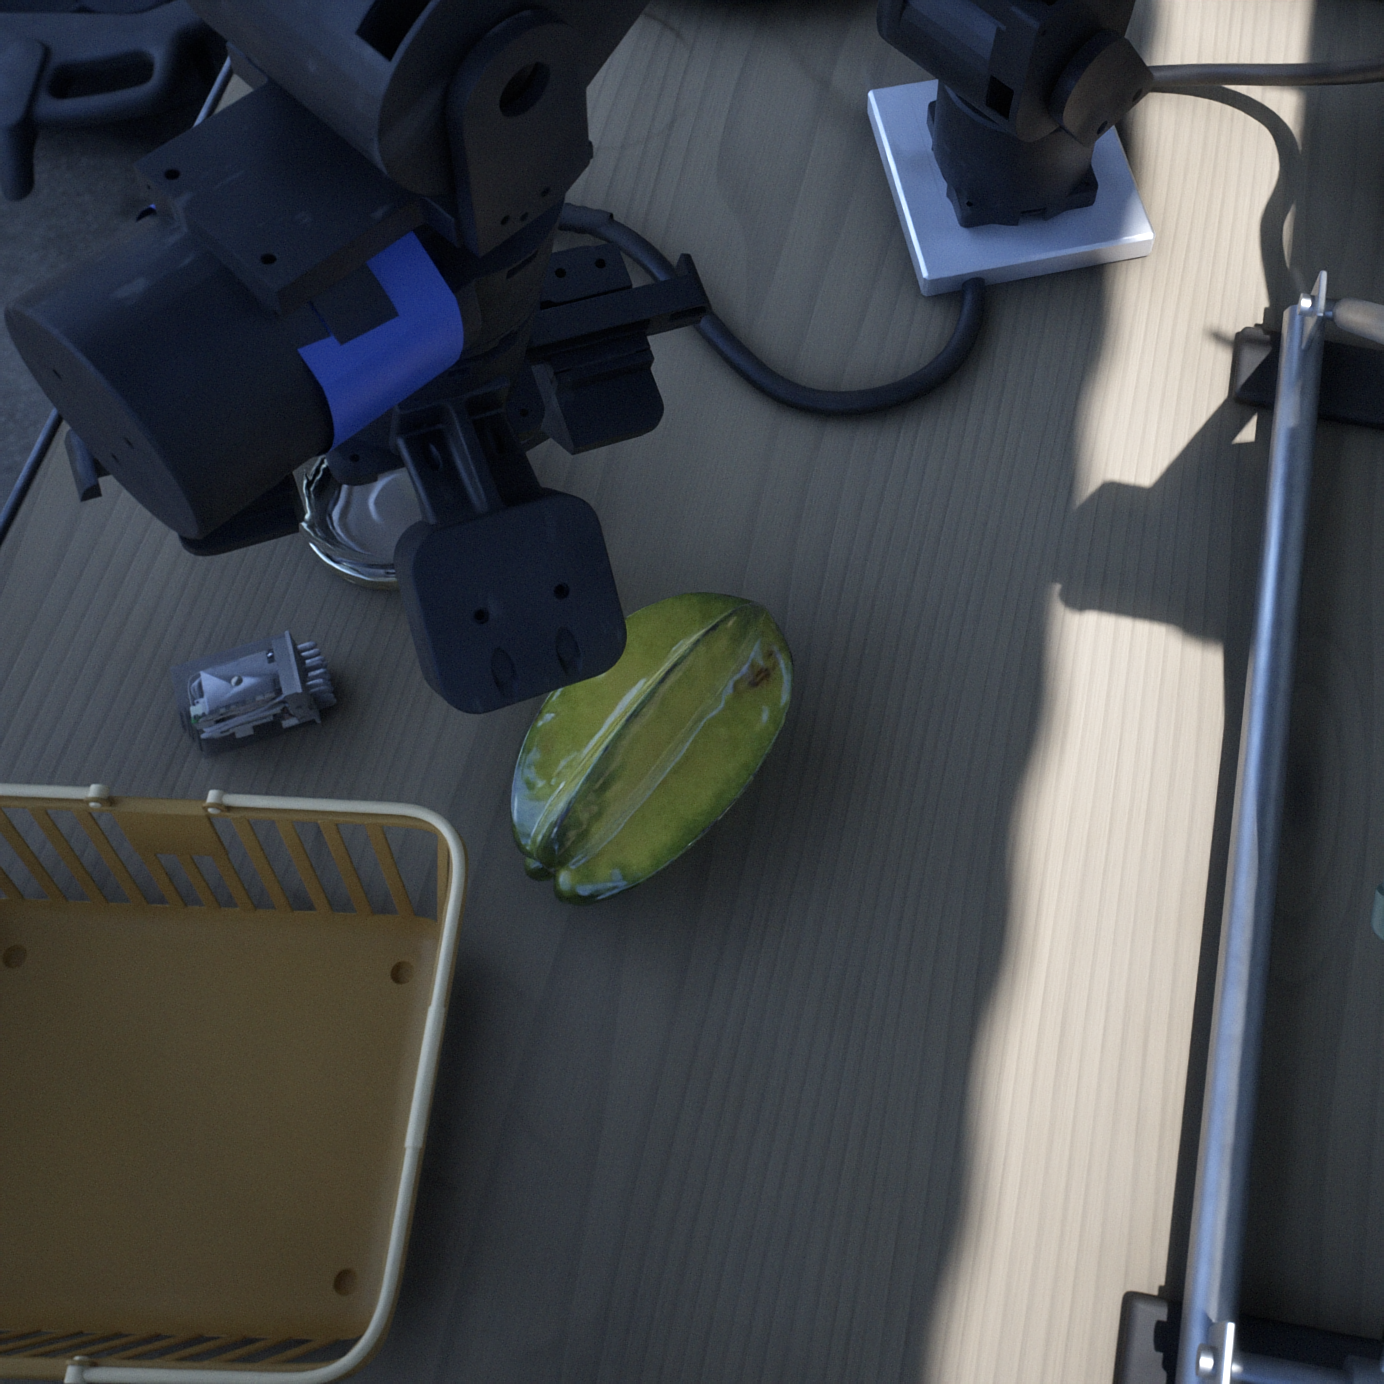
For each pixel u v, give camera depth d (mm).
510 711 622
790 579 655
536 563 468
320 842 595
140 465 395
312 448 409
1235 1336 529
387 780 607
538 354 541
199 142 396
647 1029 575
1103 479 686
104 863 586
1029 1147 567
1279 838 605
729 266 719
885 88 751
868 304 716
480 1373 524
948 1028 583
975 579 661
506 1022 572
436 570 458
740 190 738
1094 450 692
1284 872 617
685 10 782
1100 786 627
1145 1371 532
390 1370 523
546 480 667
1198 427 701
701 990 582
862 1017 582
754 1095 568
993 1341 539
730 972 586
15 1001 560
